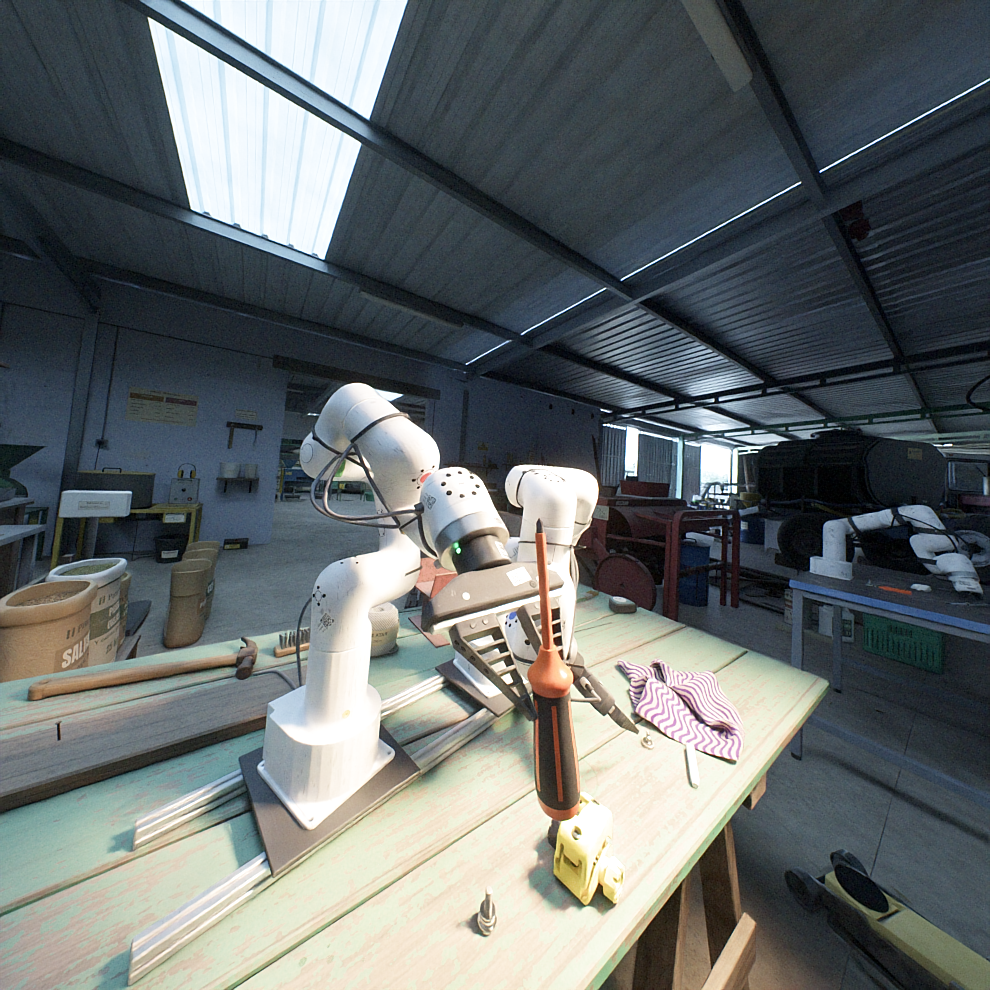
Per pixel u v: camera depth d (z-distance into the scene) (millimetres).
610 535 3038
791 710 674
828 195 2362
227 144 2207
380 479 412
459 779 474
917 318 3969
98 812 399
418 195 2530
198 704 551
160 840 375
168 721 512
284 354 4685
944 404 7353
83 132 2177
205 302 3926
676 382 6546
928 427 9613
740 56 1507
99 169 2437
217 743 506
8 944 290
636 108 1908
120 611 1712
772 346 4858
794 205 2524
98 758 444
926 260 3018
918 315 3919
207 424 4208
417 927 318
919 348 4736
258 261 3353
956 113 1876
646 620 1066
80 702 568
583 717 614
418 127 2047
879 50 1647
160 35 1665
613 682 727
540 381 6771
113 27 1640
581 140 2117
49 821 386
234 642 782
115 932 302
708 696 643
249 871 339
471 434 6425
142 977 277
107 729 490
